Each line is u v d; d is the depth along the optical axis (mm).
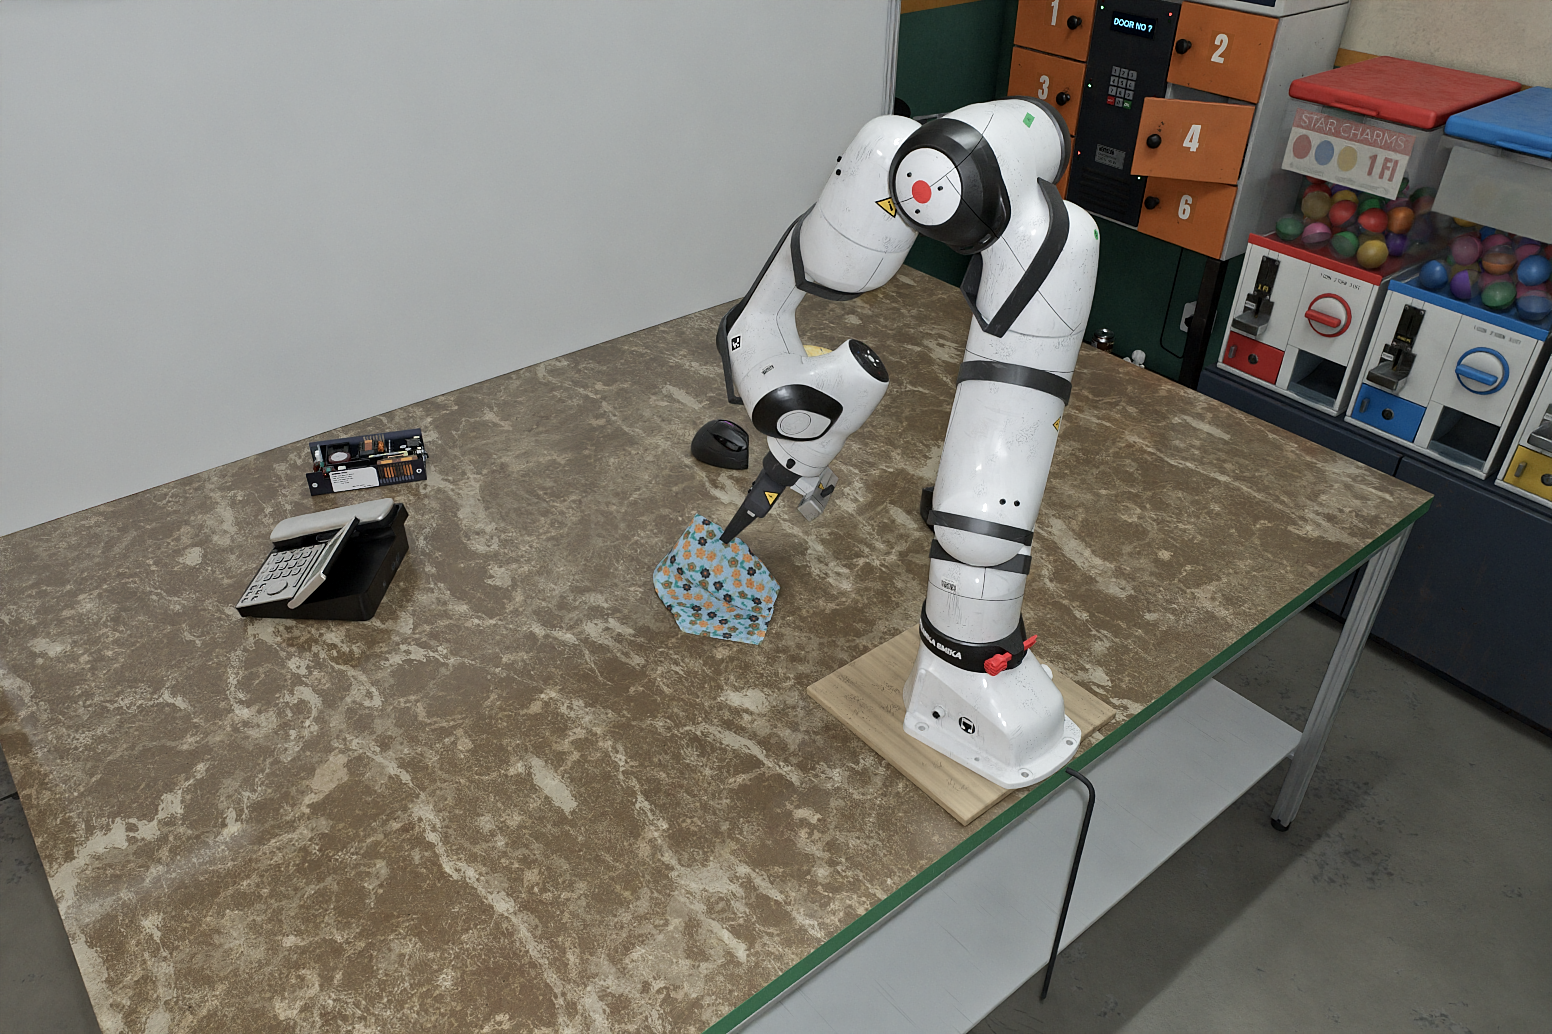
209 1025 1070
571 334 2203
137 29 1528
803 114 2324
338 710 1413
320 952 1135
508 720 1401
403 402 2037
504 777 1325
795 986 1174
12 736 1373
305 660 1488
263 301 1798
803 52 2253
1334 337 2541
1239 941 2072
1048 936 1815
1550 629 2351
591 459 1900
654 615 1568
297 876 1209
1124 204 3006
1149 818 2014
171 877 1207
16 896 2132
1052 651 1513
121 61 1533
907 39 3266
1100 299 3551
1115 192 3016
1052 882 1900
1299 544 1717
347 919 1166
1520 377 2264
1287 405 2665
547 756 1353
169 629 1537
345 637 1526
